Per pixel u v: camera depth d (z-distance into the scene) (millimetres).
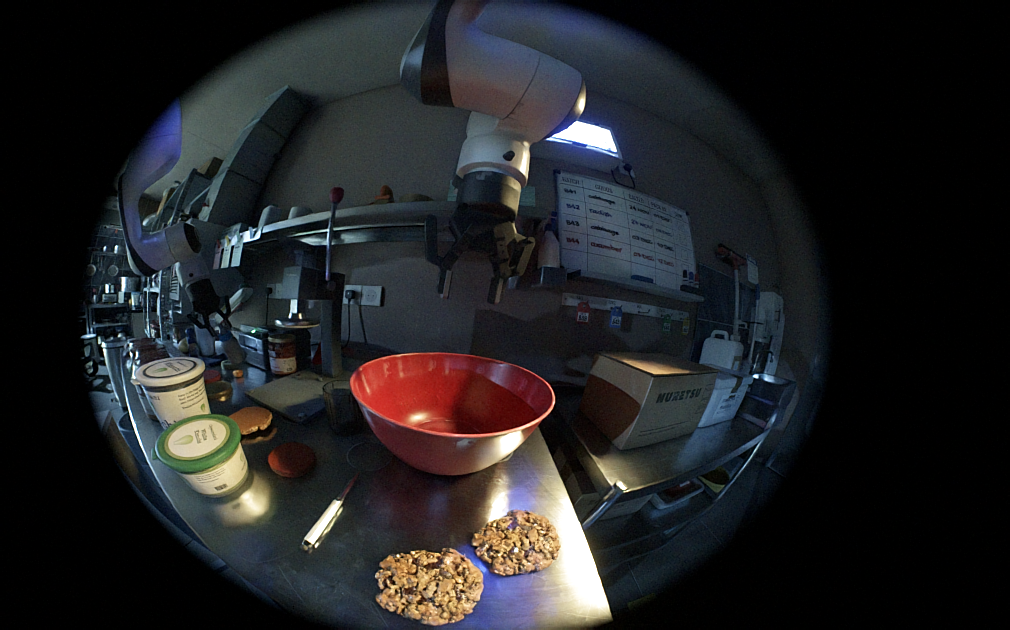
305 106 615
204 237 486
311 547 66
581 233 593
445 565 74
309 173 705
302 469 161
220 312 318
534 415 253
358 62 356
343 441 256
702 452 174
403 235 676
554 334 652
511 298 658
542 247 556
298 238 659
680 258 539
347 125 660
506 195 178
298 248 628
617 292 611
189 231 176
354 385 225
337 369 493
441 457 158
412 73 68
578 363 649
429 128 624
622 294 609
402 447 166
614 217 569
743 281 476
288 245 575
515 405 320
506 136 148
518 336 666
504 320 667
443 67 62
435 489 189
